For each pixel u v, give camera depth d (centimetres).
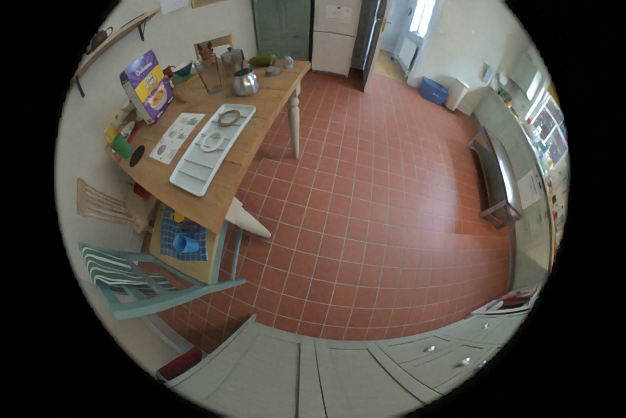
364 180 118.5
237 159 34.0
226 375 12.1
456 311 57.4
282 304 73.0
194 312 59.3
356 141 138.5
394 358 29.2
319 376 22.0
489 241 86.0
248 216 53.5
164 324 41.3
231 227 95.4
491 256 76.6
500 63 76.7
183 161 32.5
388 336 58.6
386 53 324.7
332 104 165.6
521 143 75.4
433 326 55.7
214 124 39.6
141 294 14.7
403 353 32.1
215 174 31.8
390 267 85.9
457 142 155.2
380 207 107.7
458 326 37.6
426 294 72.4
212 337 51.4
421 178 122.1
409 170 125.7
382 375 18.9
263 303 72.2
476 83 146.1
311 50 186.6
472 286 66.1
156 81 35.8
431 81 192.3
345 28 133.3
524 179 69.6
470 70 135.5
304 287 79.6
